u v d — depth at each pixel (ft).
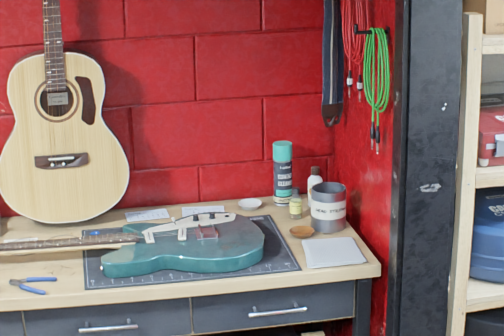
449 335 7.976
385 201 7.890
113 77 8.743
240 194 9.372
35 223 8.708
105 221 8.773
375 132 7.762
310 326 9.817
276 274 7.623
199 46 8.846
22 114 8.182
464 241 7.689
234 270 7.636
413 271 7.566
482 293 7.972
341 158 9.179
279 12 8.926
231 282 7.521
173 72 8.862
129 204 9.139
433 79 7.115
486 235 8.039
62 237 8.380
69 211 8.502
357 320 8.010
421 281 7.613
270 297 7.751
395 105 7.298
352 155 8.788
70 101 8.592
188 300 7.591
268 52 9.016
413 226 7.443
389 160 7.709
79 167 8.425
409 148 7.236
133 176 9.066
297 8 8.955
